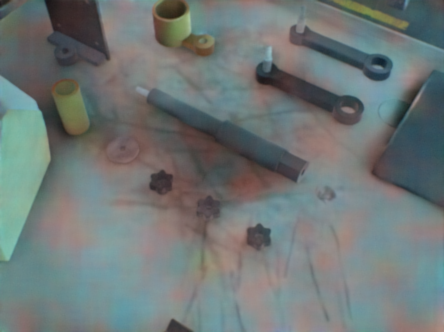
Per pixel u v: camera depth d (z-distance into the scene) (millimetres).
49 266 644
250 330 600
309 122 772
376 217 683
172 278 635
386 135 759
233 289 628
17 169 614
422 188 694
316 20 899
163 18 875
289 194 703
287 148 746
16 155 601
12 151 587
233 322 605
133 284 631
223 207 691
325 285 631
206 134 760
